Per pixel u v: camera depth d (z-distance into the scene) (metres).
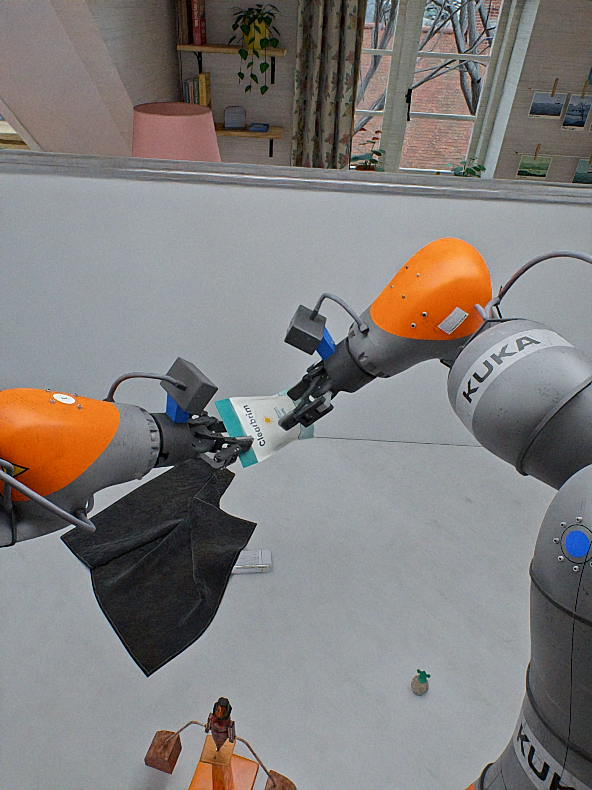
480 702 1.021
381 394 1.511
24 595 1.153
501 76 2.653
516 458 0.520
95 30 1.576
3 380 1.522
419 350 0.697
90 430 0.591
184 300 1.351
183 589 1.179
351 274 1.295
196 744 0.941
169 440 0.694
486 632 1.136
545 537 0.398
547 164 2.651
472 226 1.215
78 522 0.504
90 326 1.405
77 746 0.929
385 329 0.699
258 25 2.241
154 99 2.165
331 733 0.965
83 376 1.505
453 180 1.129
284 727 0.969
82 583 1.183
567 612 0.372
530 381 0.495
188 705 0.991
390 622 1.144
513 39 2.559
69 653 1.058
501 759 0.486
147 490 1.406
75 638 1.083
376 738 0.962
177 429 0.708
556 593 0.381
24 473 0.548
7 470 0.528
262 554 1.237
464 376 0.552
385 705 1.008
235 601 1.166
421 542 1.318
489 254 1.254
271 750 0.939
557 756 0.413
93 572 1.202
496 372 0.518
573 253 0.501
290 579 1.216
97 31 1.580
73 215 1.228
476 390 0.534
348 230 1.230
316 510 1.384
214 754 0.781
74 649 1.065
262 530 1.324
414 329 0.676
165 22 2.245
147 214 1.221
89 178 1.177
